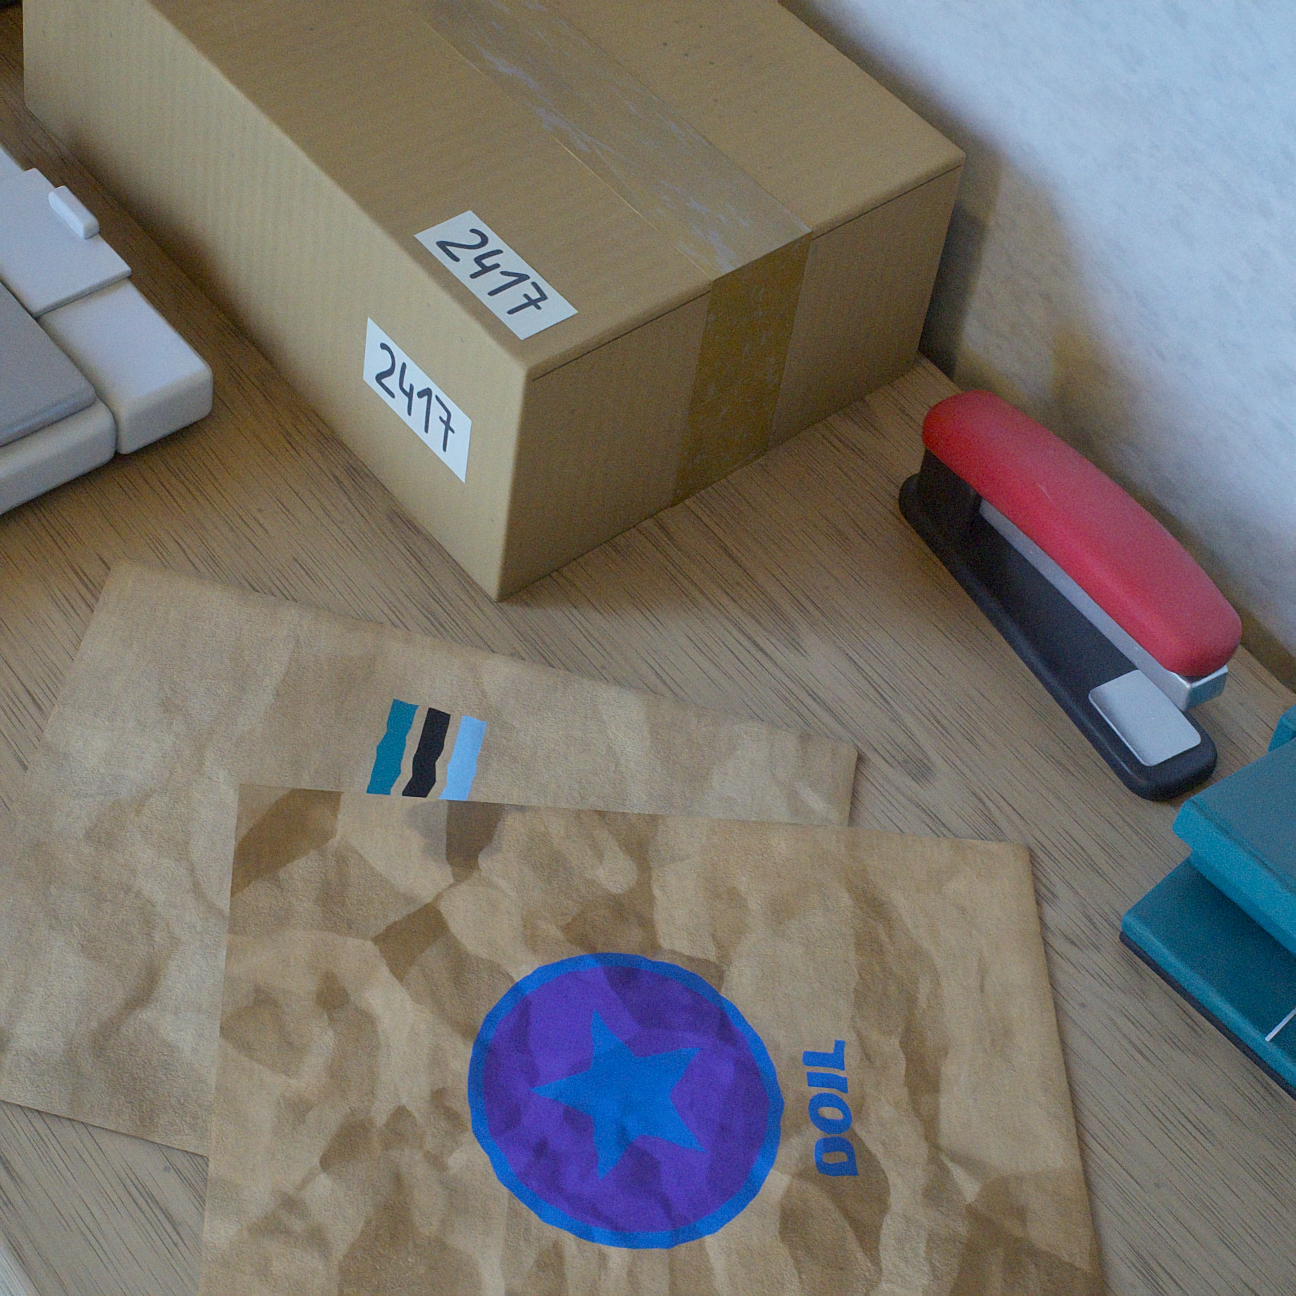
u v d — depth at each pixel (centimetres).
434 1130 69.7
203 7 87.9
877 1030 74.3
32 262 87.4
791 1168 70.6
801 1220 69.5
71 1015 70.5
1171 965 76.7
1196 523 90.8
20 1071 68.9
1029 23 89.0
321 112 84.8
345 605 82.7
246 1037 70.7
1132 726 83.2
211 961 72.4
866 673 84.3
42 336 84.4
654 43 90.6
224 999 71.5
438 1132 69.6
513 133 85.7
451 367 80.7
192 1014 71.1
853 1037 74.0
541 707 80.8
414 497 85.3
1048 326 93.3
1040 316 93.5
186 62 86.9
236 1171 67.8
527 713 80.6
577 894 75.9
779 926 76.3
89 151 94.8
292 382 89.0
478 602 83.7
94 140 94.2
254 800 76.3
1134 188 87.7
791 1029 73.8
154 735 77.7
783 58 91.2
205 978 72.0
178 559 83.0
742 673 83.4
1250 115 82.7
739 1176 70.2
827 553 87.9
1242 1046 75.9
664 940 75.3
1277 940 76.8
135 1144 68.2
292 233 85.4
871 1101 72.6
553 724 80.4
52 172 95.3
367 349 84.2
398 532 85.3
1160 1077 75.0
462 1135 69.7
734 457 89.3
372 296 82.8
